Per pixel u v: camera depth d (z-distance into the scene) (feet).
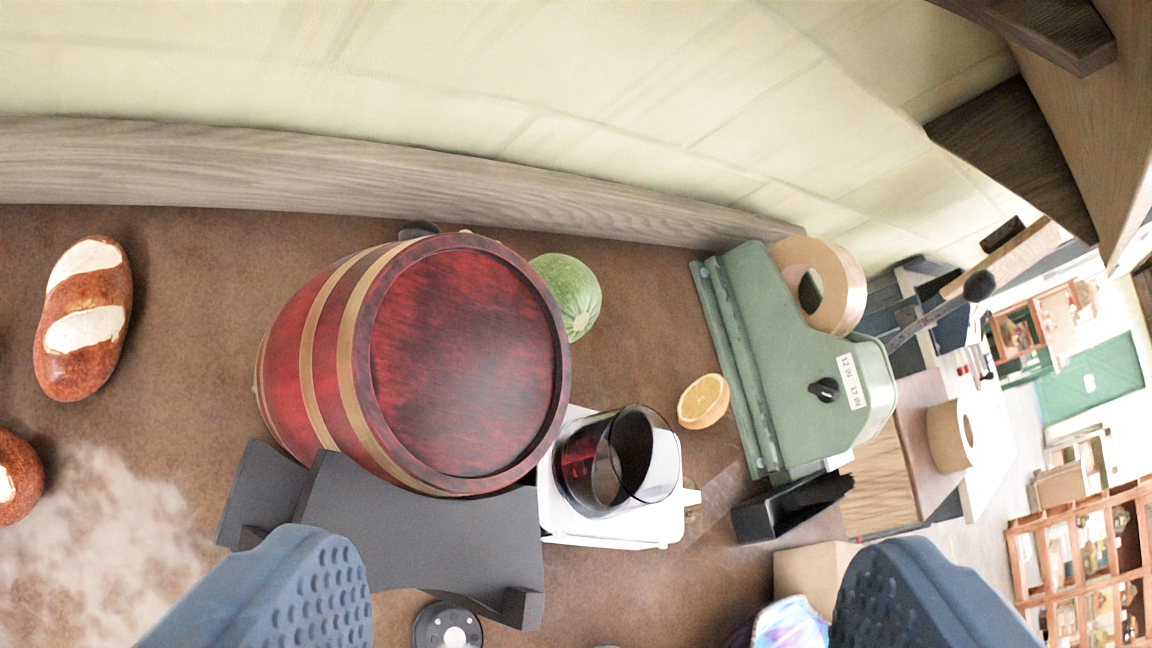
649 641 2.001
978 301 2.391
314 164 1.530
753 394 2.747
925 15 1.590
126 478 1.187
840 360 2.483
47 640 0.903
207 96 1.276
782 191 2.837
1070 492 18.300
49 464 1.062
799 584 2.429
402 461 0.953
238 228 1.595
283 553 0.268
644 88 1.786
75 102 1.081
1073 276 12.607
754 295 2.798
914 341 4.978
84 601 1.007
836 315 2.568
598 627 1.894
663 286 2.738
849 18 1.580
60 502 1.052
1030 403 25.490
